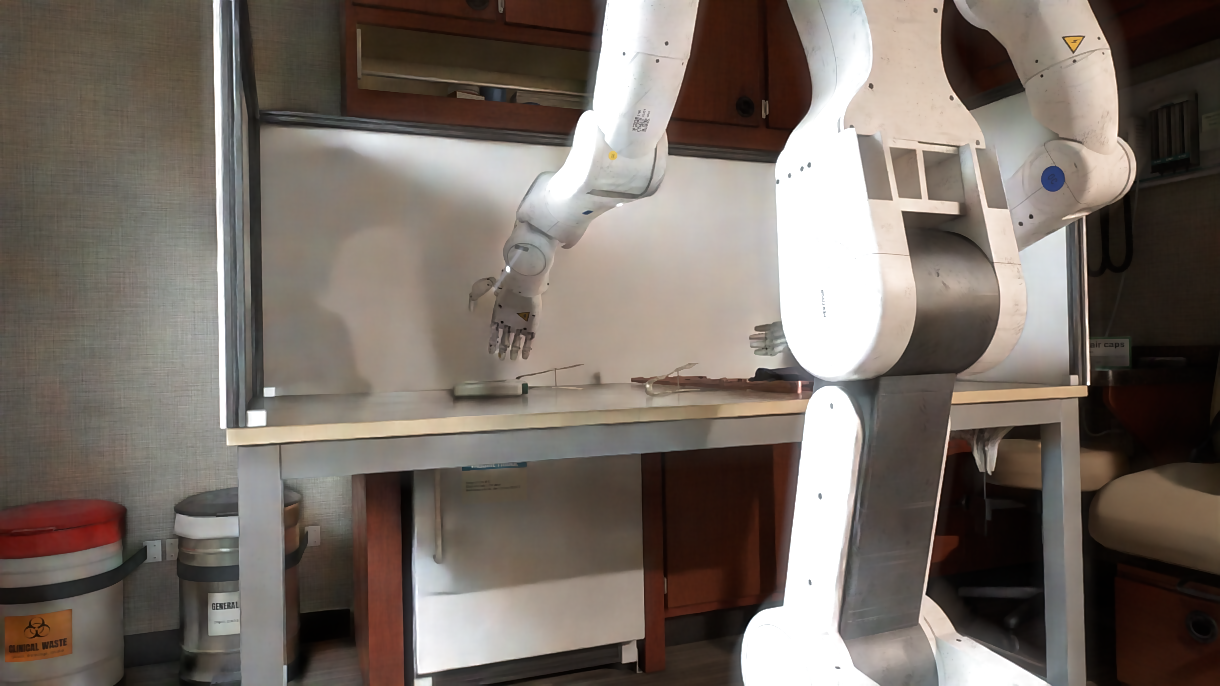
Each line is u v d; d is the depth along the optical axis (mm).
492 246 1771
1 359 2049
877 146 785
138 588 2149
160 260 2181
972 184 825
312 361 1628
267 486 911
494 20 2183
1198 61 2356
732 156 1981
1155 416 2117
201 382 2211
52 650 1795
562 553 1901
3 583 1776
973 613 2353
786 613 880
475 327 1754
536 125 2239
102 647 1877
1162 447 2125
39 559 1788
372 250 1676
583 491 1922
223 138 891
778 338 1430
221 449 2226
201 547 1923
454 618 1808
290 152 1619
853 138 767
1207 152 2317
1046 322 1467
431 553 1792
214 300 2226
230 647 1922
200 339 2212
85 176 2122
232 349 891
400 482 1817
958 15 2763
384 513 1803
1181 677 1712
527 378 1796
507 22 2196
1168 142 2387
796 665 851
